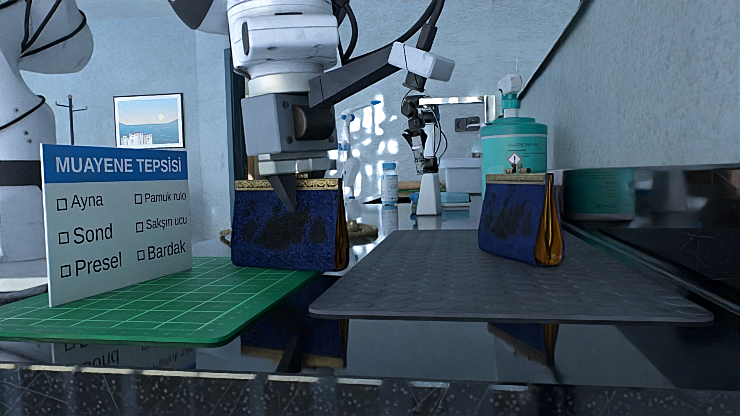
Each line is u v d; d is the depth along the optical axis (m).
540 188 0.459
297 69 0.437
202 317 0.320
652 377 0.219
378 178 3.778
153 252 0.443
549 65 1.123
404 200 1.960
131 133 5.383
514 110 1.038
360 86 0.431
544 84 1.193
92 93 5.451
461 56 3.277
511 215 0.497
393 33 3.613
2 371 0.255
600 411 0.210
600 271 0.433
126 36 5.350
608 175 0.595
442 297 0.356
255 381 0.234
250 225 0.486
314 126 0.445
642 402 0.207
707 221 0.356
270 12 0.418
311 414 0.230
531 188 0.472
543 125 0.898
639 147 0.562
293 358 0.252
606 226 0.606
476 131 3.239
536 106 1.324
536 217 0.457
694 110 0.429
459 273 0.439
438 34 3.377
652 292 0.356
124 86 5.387
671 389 0.207
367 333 0.289
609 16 0.668
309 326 0.305
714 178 0.345
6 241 0.754
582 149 0.827
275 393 0.233
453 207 1.295
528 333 0.282
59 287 0.357
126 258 0.415
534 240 0.453
